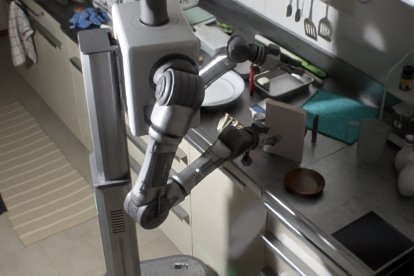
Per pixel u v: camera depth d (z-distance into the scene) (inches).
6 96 156.57
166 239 116.79
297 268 76.40
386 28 84.98
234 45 78.80
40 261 112.51
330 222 72.04
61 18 115.03
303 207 74.12
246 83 96.21
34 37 137.44
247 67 99.96
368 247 68.71
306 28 94.72
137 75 63.32
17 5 129.96
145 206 64.32
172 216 106.90
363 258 67.43
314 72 97.74
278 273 83.45
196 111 63.41
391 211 73.31
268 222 80.96
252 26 109.68
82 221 120.34
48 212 122.56
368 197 75.33
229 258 94.15
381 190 76.30
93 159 77.25
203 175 68.80
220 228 93.10
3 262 112.28
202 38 103.51
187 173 67.96
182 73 60.69
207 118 88.89
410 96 79.57
